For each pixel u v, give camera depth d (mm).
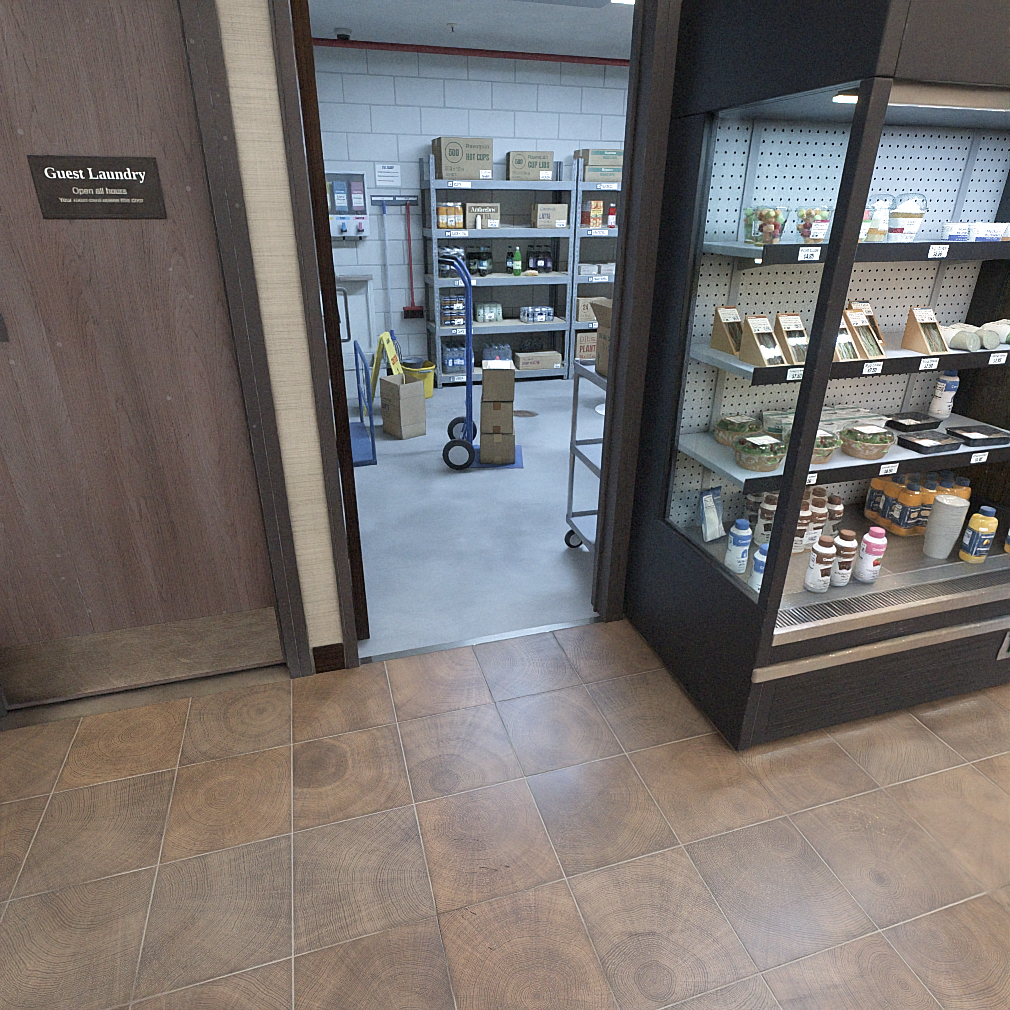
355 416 5012
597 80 5576
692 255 1862
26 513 1876
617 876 1603
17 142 1544
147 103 1584
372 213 5487
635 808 1783
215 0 1489
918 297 2247
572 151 5748
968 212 2167
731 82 1601
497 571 2921
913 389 2407
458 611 2635
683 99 1798
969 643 2044
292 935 1472
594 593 2609
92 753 1949
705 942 1461
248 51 1543
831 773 1896
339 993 1363
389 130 5280
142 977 1389
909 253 1754
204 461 1960
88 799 1800
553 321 5926
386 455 4247
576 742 1999
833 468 1879
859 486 2525
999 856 1658
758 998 1359
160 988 1370
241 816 1753
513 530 3287
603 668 2317
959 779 1879
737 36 1562
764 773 1895
